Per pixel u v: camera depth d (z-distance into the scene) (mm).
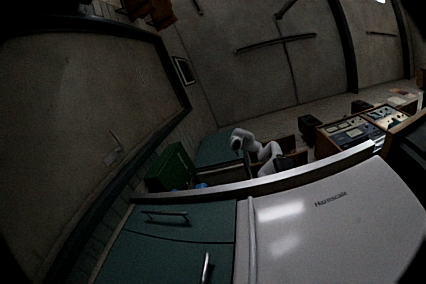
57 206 230
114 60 651
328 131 789
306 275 110
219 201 378
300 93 1959
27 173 147
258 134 1775
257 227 239
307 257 137
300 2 1139
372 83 1399
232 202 357
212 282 173
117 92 668
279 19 1406
